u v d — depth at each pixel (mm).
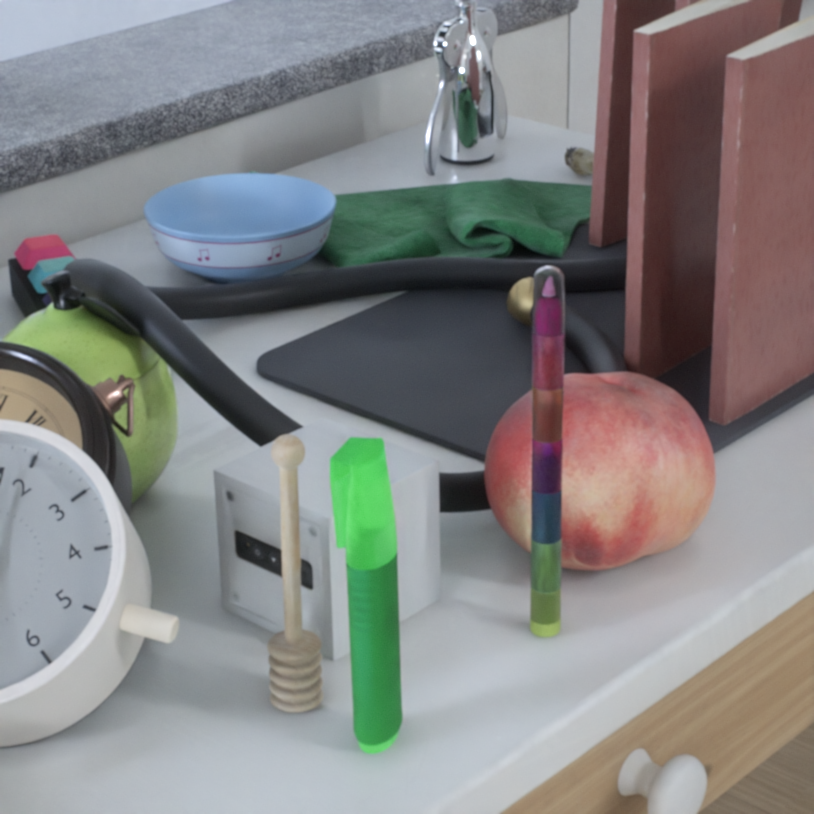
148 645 812
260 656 803
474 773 729
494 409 996
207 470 952
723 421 974
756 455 955
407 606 825
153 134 1279
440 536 889
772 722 945
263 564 810
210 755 743
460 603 837
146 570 763
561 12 1555
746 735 928
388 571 711
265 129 1368
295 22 1463
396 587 720
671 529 839
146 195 1305
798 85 939
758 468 943
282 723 760
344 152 1383
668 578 852
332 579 783
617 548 824
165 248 1147
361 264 1137
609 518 816
